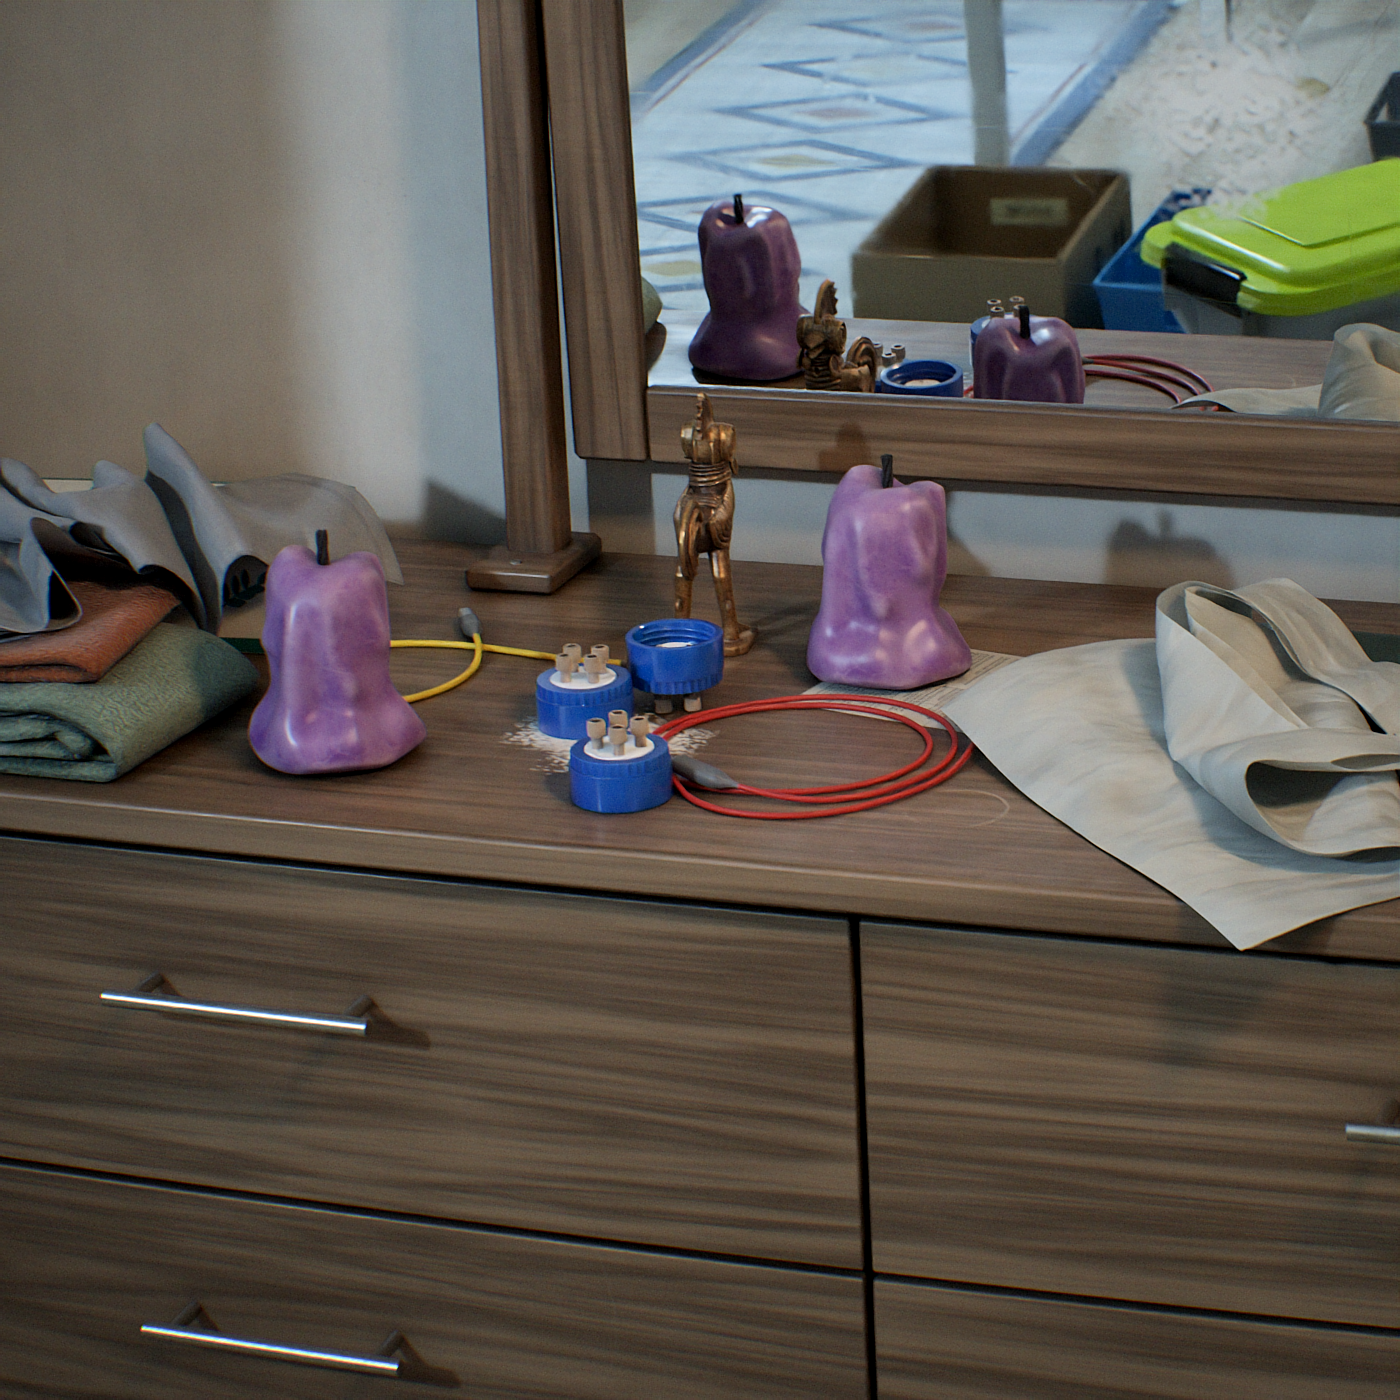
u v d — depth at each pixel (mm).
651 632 2290
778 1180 2121
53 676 2208
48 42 2608
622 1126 2140
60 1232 2278
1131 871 2029
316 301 2605
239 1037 2197
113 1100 2237
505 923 2123
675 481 2567
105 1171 2257
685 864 2068
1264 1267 2051
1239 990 2008
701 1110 2122
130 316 2650
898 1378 2137
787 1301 2143
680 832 2099
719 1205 2137
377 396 2613
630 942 2104
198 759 2224
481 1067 2155
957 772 2172
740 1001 2095
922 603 2294
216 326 2633
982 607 2439
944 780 2161
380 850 2121
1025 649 2362
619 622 2433
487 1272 2196
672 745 2223
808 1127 2106
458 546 2591
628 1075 2129
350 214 2579
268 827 2138
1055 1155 2067
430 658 2379
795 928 2072
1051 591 2465
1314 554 2454
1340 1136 2016
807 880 2050
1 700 2203
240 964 2182
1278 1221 2041
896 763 2188
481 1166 2175
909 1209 2103
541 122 2448
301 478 2488
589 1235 2168
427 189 2557
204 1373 2278
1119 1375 2096
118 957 2206
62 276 2657
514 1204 2176
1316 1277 2044
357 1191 2205
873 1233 2114
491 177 2451
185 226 2618
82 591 2310
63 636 2235
